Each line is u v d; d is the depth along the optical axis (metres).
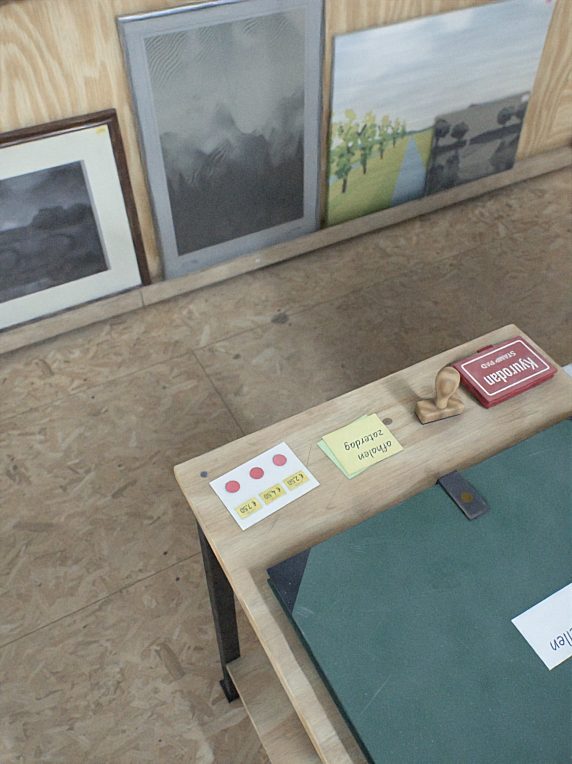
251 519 0.695
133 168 1.746
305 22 1.693
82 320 1.897
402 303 2.058
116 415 1.746
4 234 1.666
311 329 1.974
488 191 2.412
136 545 1.502
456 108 2.128
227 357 1.892
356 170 2.089
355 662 0.579
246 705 1.098
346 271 2.155
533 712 0.555
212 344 1.925
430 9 1.865
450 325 1.997
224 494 0.715
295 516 0.700
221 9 1.570
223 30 1.603
